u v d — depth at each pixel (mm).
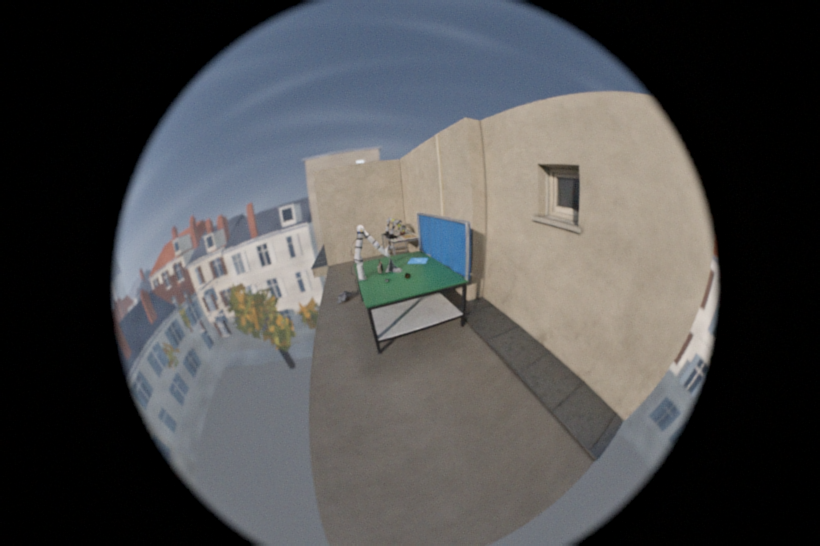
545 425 1213
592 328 1361
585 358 1439
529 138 1491
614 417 842
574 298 1574
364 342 2624
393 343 2581
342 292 4077
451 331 2711
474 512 646
